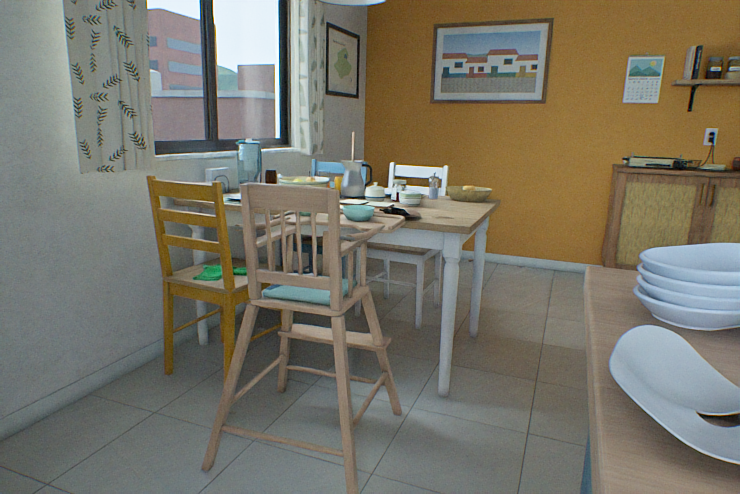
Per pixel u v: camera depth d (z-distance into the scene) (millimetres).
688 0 3570
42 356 1938
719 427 372
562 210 4146
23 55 1751
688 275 541
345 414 1556
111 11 1856
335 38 3884
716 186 3338
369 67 4493
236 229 1608
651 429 374
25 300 1852
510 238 4343
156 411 2030
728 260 657
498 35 4053
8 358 1817
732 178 3297
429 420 2017
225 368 2147
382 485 1644
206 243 2065
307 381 2297
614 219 3598
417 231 2092
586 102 3928
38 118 1824
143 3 1987
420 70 4338
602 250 4068
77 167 1988
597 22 3796
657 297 574
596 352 503
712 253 658
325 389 2232
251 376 2329
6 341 1804
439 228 1994
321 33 3337
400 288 3657
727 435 364
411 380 2333
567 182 4091
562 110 4000
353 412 2059
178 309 2607
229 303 2091
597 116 3919
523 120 4118
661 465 334
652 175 3459
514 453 1826
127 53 1954
